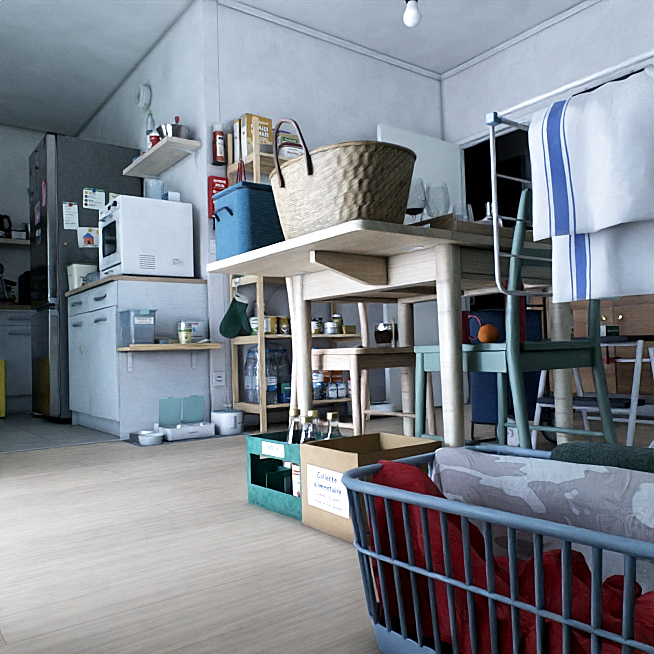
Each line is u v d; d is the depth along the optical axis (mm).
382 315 4456
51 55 4411
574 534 613
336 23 4097
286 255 1683
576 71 3996
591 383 3467
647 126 1041
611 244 1148
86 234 4255
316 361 2195
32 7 3803
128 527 1591
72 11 3860
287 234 1666
